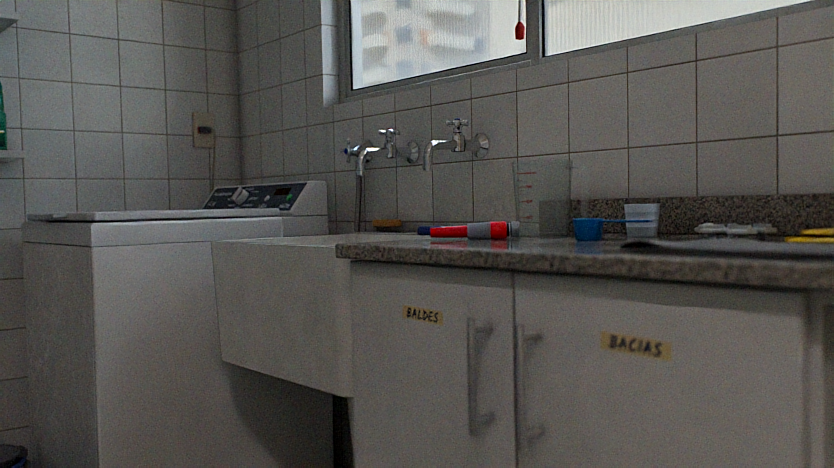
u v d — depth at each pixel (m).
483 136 1.909
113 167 2.590
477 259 1.141
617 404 0.995
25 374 2.435
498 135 1.880
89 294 1.901
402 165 2.162
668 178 1.537
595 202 1.645
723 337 0.882
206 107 2.789
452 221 2.016
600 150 1.656
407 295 1.307
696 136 1.488
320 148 2.470
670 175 1.533
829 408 0.835
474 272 1.183
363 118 2.290
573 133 1.709
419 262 1.242
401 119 2.157
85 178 2.535
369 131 2.271
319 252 1.544
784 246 0.978
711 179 1.468
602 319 1.007
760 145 1.395
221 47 2.822
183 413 2.023
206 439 2.064
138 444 1.952
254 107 2.780
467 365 1.203
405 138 2.147
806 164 1.337
